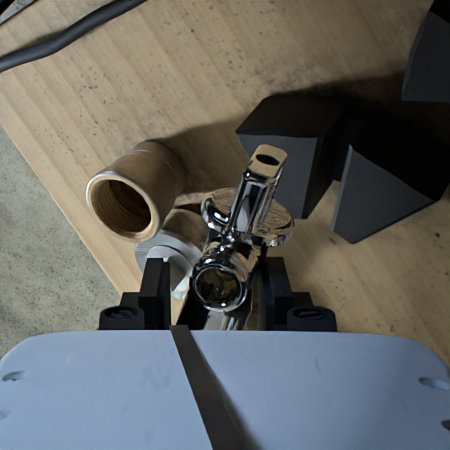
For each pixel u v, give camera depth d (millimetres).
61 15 418
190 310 273
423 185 326
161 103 414
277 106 363
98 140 454
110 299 2041
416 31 323
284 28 353
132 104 425
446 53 289
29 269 2162
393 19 325
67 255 2037
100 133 450
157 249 440
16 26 440
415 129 342
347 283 414
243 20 362
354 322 426
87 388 173
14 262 2182
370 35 334
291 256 424
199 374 165
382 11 326
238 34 367
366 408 158
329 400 161
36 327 2302
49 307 2210
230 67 380
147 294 246
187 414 157
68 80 441
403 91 305
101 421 158
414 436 149
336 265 411
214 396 151
